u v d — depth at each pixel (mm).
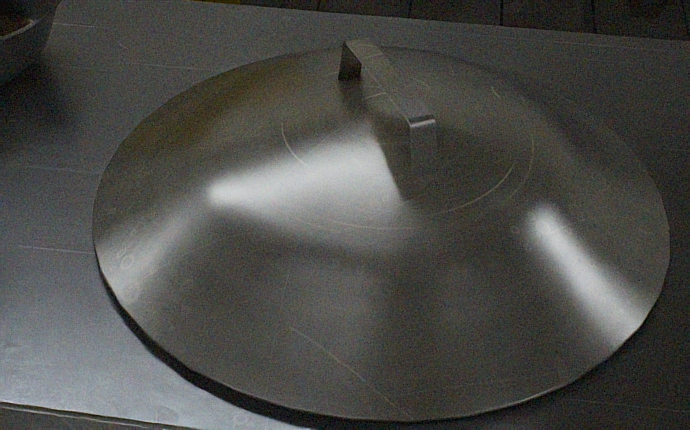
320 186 686
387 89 698
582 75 895
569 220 696
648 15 2648
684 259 737
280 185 690
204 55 904
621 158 789
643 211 748
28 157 801
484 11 2645
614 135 822
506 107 757
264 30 934
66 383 647
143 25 935
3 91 861
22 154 804
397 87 700
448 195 683
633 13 2653
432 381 633
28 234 741
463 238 665
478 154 710
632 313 686
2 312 688
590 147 766
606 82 888
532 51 919
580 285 677
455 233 666
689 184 795
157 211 714
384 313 643
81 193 773
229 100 766
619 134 837
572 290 673
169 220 703
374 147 702
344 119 723
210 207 692
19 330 677
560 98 854
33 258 724
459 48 920
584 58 913
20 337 673
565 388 653
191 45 914
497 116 745
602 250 698
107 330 679
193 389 646
